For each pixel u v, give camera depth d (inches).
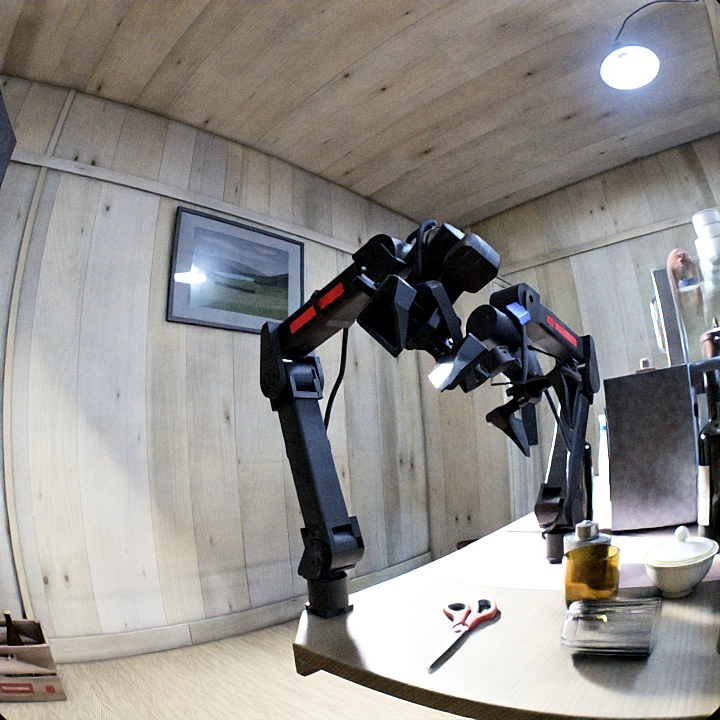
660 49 64.52
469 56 76.84
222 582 77.20
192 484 77.94
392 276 16.49
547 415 128.73
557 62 76.07
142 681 50.24
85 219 69.87
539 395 25.88
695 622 12.38
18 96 57.90
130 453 70.39
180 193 85.36
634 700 8.97
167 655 61.81
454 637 17.72
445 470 124.34
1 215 56.89
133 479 69.73
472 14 65.03
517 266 139.48
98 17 52.10
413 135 104.09
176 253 82.39
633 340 111.43
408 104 92.40
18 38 47.72
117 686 46.63
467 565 30.86
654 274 30.74
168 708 43.64
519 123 98.98
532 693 11.69
